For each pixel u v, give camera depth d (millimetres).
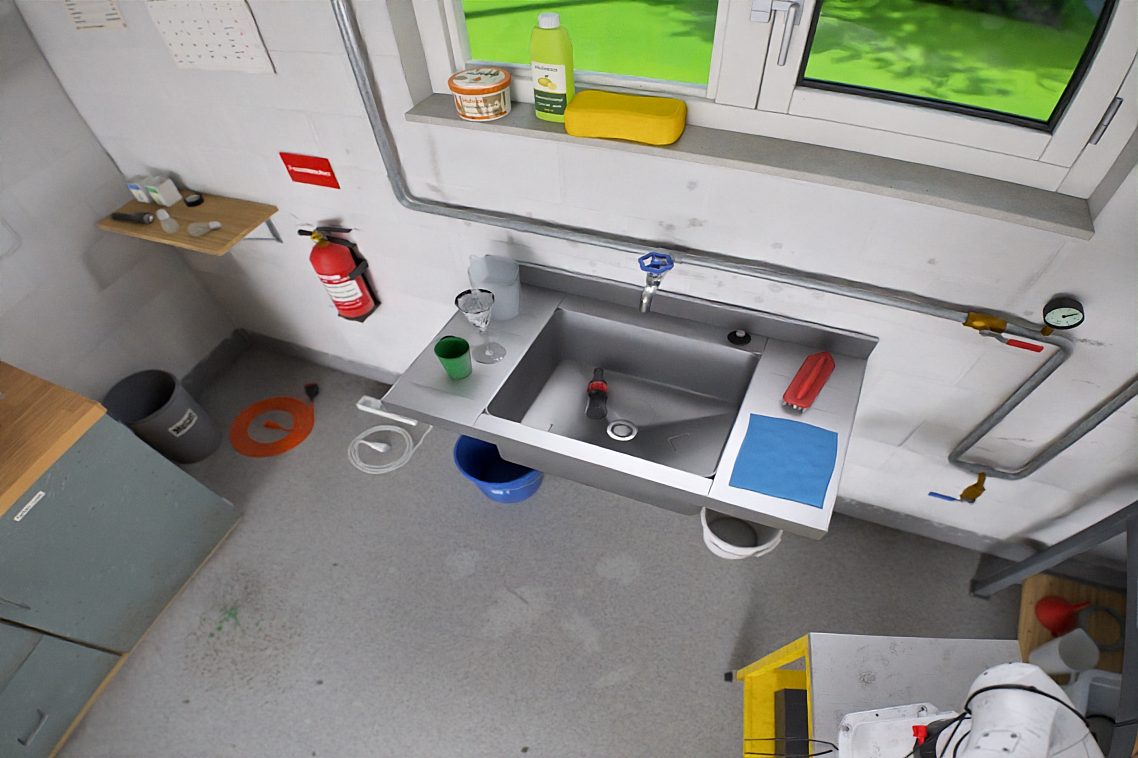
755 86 986
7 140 1445
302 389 2434
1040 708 613
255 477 2169
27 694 1355
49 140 1554
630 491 1330
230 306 2357
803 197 1055
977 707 665
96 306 1895
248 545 1993
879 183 953
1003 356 1181
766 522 1117
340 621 1817
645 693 1651
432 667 1720
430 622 1808
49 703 1429
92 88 1484
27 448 1254
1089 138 839
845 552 1893
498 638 1770
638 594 1840
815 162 999
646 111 1018
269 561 1954
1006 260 1000
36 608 1343
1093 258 926
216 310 2372
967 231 984
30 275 1655
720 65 977
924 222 1003
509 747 1570
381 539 1994
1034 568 1516
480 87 1071
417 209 1398
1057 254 950
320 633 1794
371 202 1497
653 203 1189
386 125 1261
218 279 2188
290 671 1719
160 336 2171
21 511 1249
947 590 1789
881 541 1910
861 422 1536
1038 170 913
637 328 1419
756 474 1142
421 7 1068
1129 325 998
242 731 1604
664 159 1094
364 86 1141
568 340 1565
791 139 1045
